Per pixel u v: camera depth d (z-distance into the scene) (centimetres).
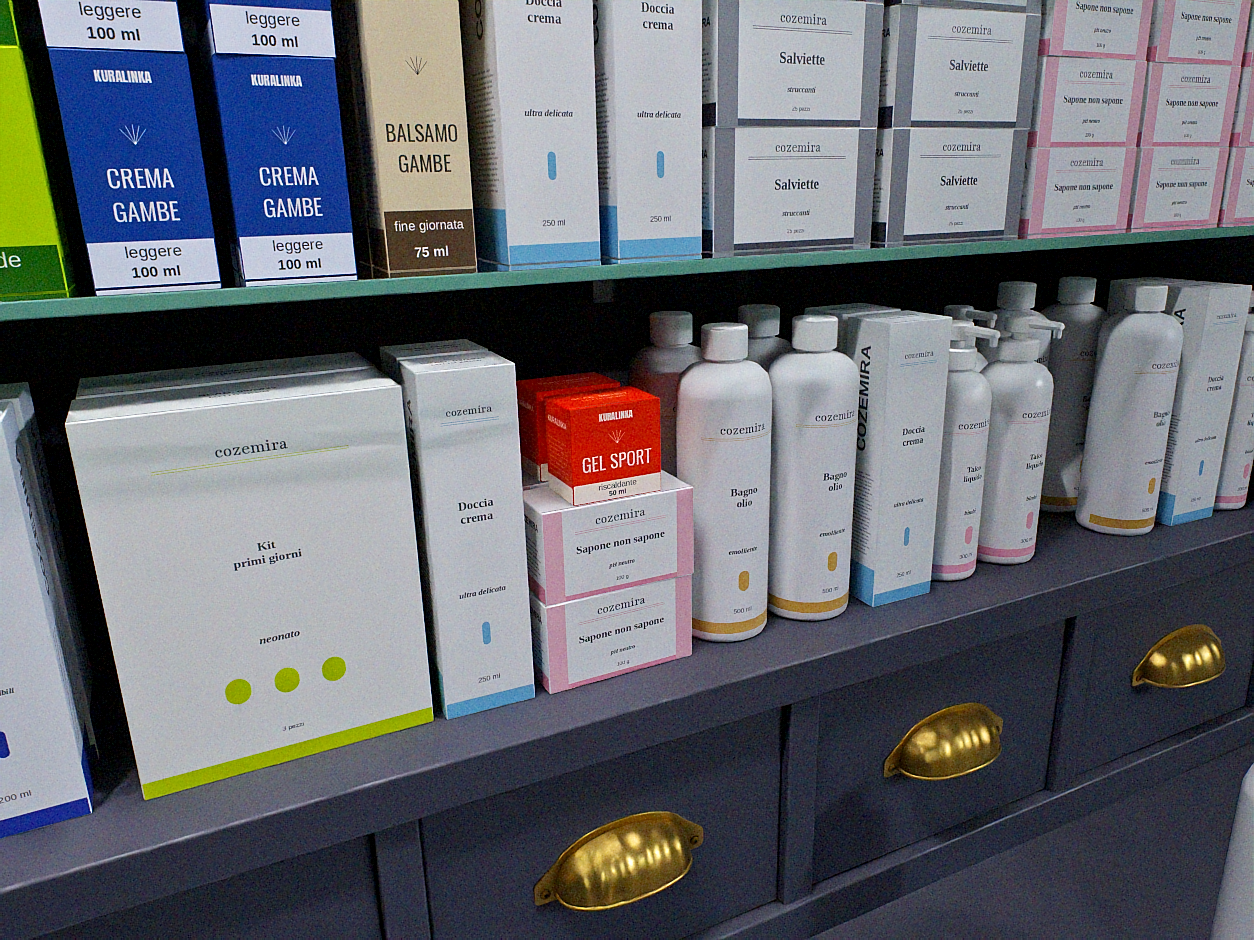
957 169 61.2
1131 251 94.7
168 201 41.5
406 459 49.0
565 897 55.8
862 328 63.4
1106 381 76.7
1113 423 76.8
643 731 55.5
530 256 49.7
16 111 38.2
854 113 56.9
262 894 48.2
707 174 54.3
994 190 63.1
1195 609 80.7
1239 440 82.4
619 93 49.5
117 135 40.0
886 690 65.6
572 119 48.9
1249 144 73.6
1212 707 86.3
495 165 48.7
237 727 48.5
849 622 64.8
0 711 43.3
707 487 59.0
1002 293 78.2
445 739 52.0
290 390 47.2
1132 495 77.7
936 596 68.5
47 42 38.1
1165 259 91.6
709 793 60.5
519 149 48.0
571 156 49.4
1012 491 71.6
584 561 55.1
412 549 50.5
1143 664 79.0
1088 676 76.1
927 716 68.2
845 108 56.5
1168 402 75.8
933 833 72.4
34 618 42.9
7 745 43.8
